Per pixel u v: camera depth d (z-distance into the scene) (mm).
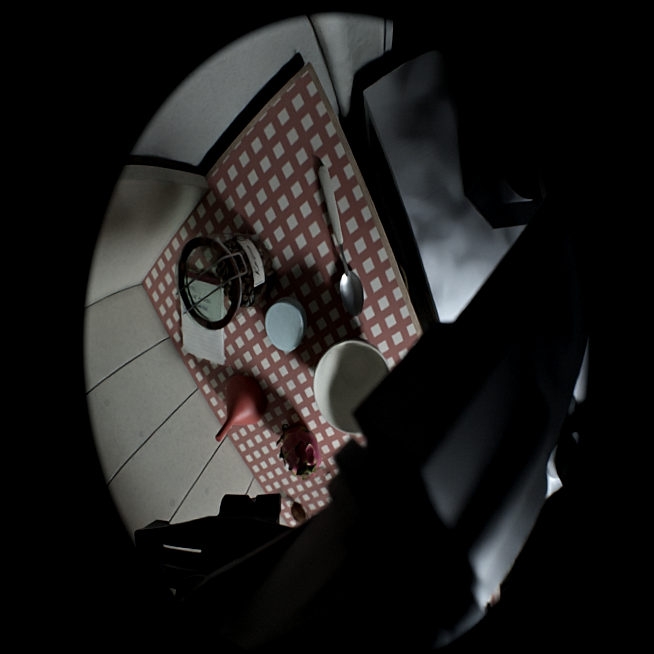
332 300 410
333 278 398
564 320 57
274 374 476
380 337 416
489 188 416
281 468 555
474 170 413
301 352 451
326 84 431
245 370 485
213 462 489
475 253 466
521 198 358
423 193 450
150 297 472
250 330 455
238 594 55
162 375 448
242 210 387
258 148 353
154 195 289
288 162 353
